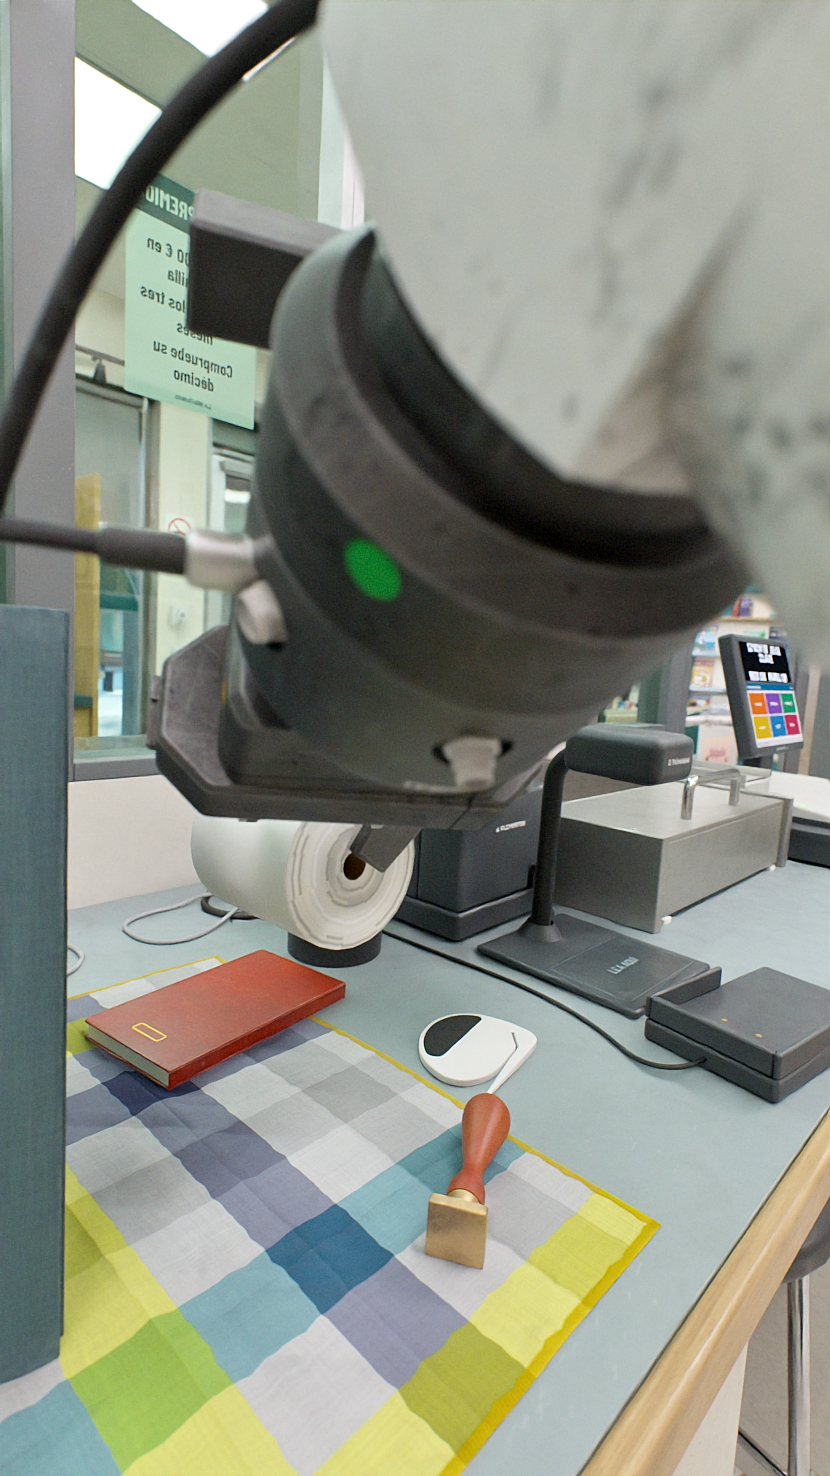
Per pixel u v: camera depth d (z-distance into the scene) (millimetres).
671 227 55
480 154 71
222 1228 320
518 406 75
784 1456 1031
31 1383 250
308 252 182
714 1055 464
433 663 112
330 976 543
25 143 587
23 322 601
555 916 713
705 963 625
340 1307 284
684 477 75
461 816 230
